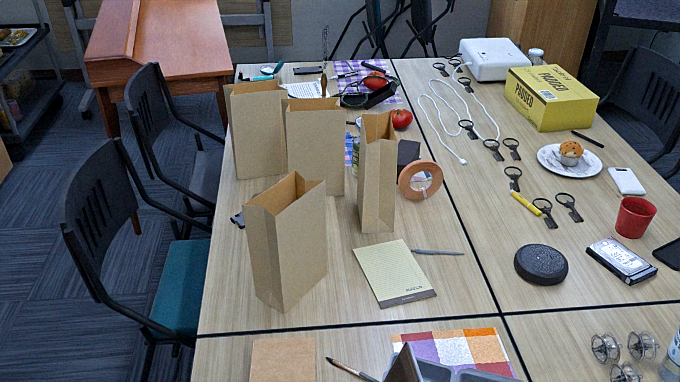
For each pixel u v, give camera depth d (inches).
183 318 62.34
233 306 49.66
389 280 52.04
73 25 132.22
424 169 60.55
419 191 62.28
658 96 86.28
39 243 100.35
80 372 77.94
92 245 59.83
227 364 44.58
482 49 91.01
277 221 43.11
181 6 114.96
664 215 60.80
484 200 62.92
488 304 50.00
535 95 75.50
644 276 52.04
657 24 121.95
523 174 67.30
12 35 125.51
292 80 89.32
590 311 49.37
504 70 86.91
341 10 152.66
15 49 122.65
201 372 43.95
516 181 65.28
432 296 50.59
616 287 51.81
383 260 54.29
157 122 85.17
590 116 75.63
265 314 48.91
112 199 65.28
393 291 50.88
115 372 77.96
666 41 154.20
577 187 65.11
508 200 62.94
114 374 77.69
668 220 60.08
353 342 46.44
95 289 54.79
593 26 147.01
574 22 132.32
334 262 54.42
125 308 56.75
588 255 55.42
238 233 57.96
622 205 56.64
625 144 73.26
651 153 126.80
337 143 59.54
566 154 67.13
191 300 64.57
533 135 75.10
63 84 141.50
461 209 61.52
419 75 91.16
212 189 82.84
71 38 137.07
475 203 62.45
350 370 43.76
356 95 82.92
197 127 90.65
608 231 58.51
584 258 55.06
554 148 71.38
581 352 45.71
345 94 82.97
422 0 134.35
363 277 52.74
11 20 145.72
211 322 48.14
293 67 93.62
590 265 54.24
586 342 46.55
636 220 55.77
